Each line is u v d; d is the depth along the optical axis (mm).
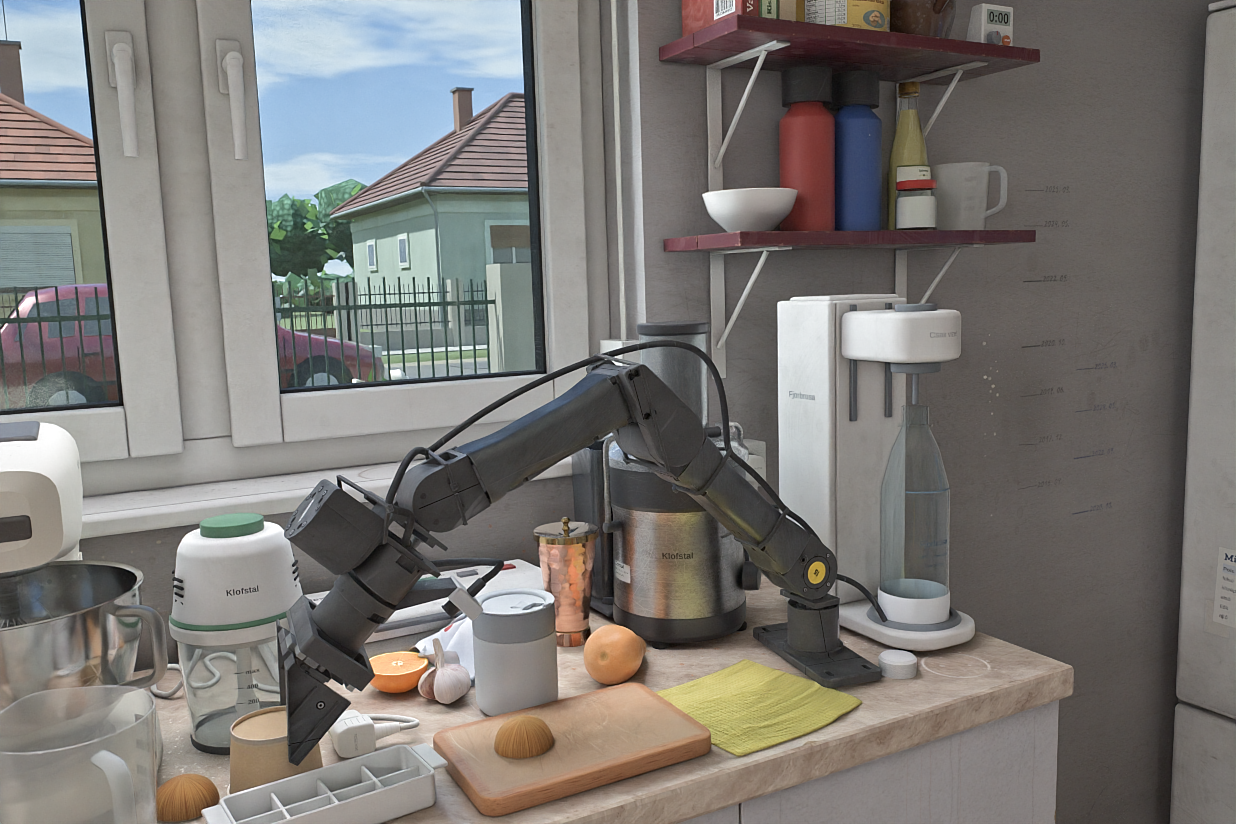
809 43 1413
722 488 1094
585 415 1004
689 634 1255
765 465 1625
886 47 1453
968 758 1130
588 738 979
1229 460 2032
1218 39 1976
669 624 1255
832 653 1185
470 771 923
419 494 935
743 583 1292
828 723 1036
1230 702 2075
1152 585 2214
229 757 1005
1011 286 1909
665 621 1256
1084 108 1953
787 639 1231
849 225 1577
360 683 910
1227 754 2090
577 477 1514
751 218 1434
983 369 1896
